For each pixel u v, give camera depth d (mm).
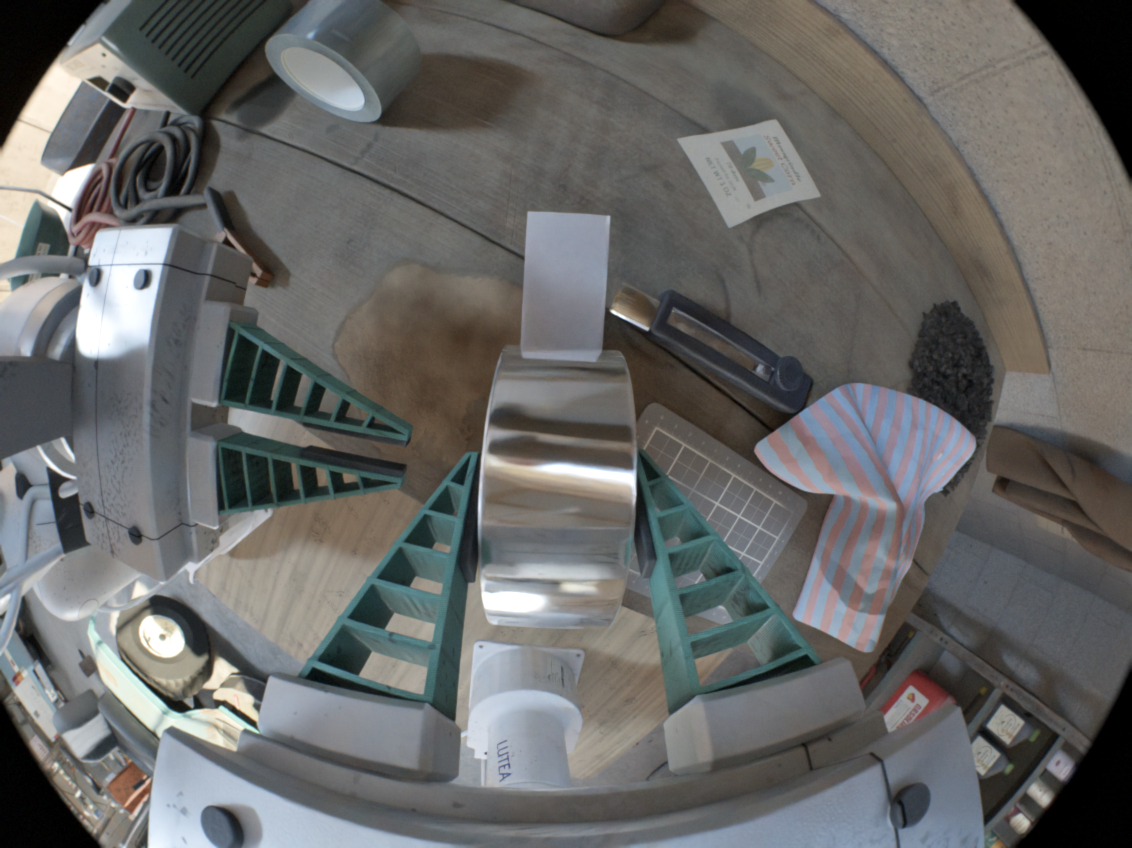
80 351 52
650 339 264
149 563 68
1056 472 270
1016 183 134
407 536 72
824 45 175
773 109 239
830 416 250
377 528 365
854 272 267
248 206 213
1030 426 353
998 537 749
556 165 236
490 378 249
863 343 277
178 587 1093
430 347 243
